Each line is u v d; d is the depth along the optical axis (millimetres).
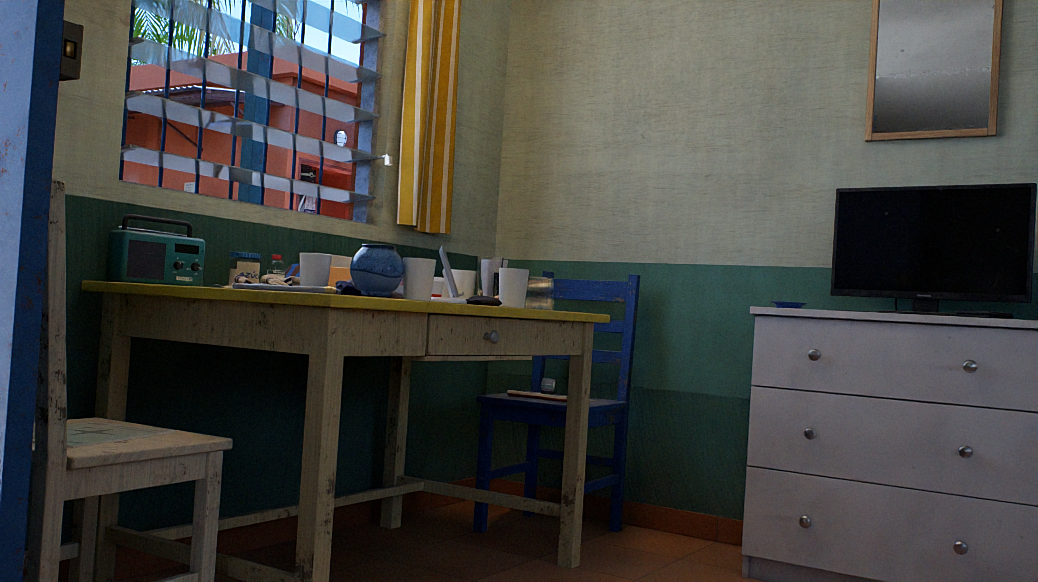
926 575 2528
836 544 2653
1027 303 2809
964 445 2473
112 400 2244
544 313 2524
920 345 2565
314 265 2344
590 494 3527
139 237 2281
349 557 2758
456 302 2317
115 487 1649
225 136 9435
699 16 3401
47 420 1522
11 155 1248
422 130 3240
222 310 2061
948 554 2503
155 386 2478
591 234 3584
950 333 2528
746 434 3232
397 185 3275
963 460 2496
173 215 2503
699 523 3295
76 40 1286
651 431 3414
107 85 2326
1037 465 2406
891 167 3030
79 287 2285
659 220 3441
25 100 1239
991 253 2690
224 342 2052
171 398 2522
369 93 3234
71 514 2291
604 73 3590
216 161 9485
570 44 3674
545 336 2622
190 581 1809
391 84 3227
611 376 3509
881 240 2868
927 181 2972
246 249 2719
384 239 3229
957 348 2517
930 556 2525
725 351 3286
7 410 1226
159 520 2506
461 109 3574
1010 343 2452
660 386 3405
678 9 3445
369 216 3227
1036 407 2414
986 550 2457
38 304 1255
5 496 1227
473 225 3672
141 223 2422
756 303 3237
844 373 2666
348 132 9657
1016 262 2652
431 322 2173
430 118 3366
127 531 2204
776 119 3234
